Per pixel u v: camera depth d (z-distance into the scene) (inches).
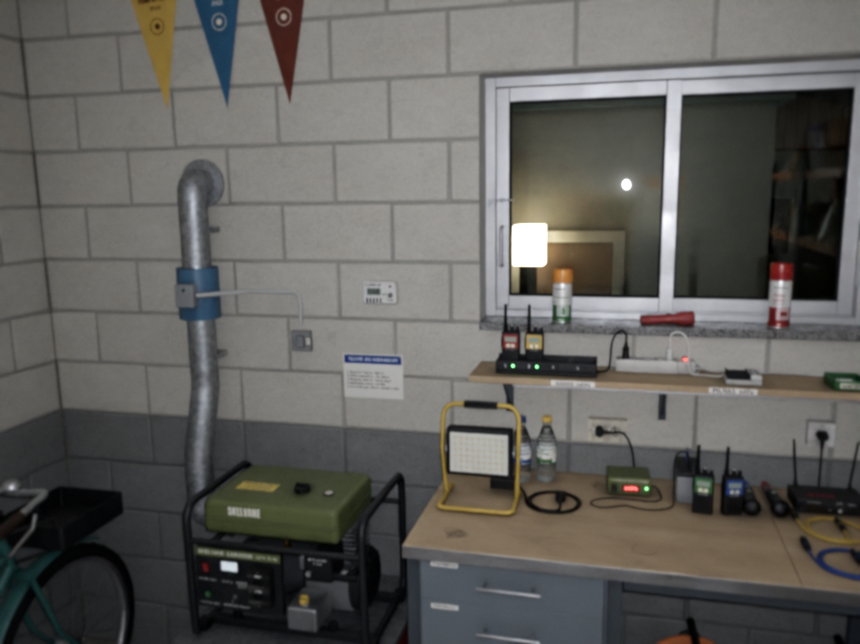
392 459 105.35
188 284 100.64
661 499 89.76
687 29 86.54
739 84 91.54
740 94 92.04
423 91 95.17
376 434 105.27
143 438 114.96
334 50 97.00
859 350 88.18
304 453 108.59
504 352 92.74
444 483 91.48
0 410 106.11
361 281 101.76
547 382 89.34
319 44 97.36
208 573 92.30
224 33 99.99
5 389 106.88
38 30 106.89
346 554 86.26
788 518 84.26
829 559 74.90
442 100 94.79
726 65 89.66
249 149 102.30
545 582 76.63
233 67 100.76
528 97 96.48
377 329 102.46
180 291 100.79
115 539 119.69
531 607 77.51
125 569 109.72
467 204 96.38
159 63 103.01
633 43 88.19
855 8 82.14
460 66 93.49
